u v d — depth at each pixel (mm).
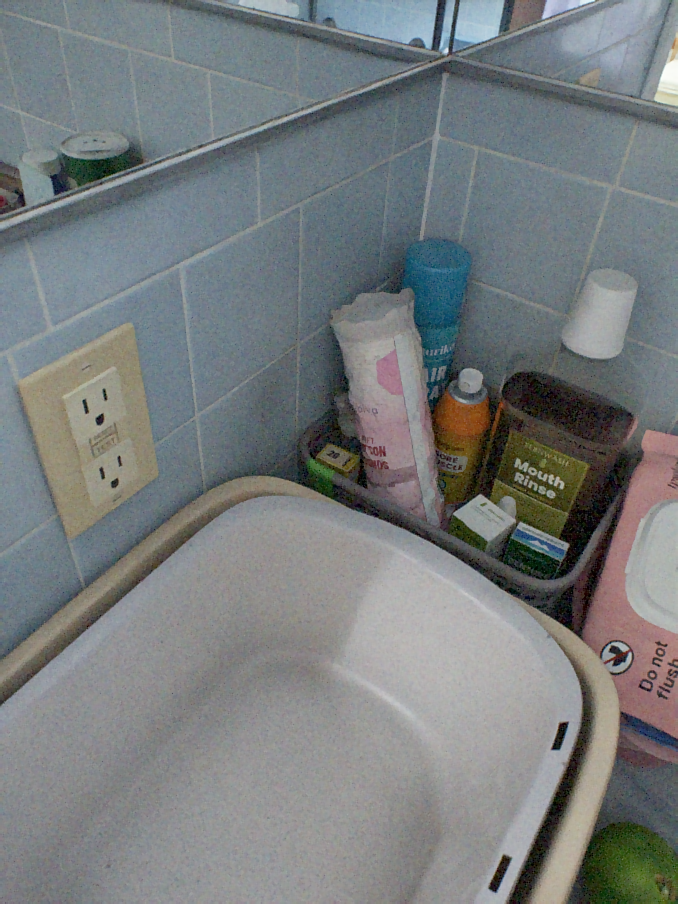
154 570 434
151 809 434
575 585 548
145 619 423
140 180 327
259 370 497
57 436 355
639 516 509
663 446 551
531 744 387
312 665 512
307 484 600
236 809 437
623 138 481
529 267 574
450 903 337
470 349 654
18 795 373
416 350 526
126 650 415
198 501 487
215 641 480
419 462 554
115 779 430
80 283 332
